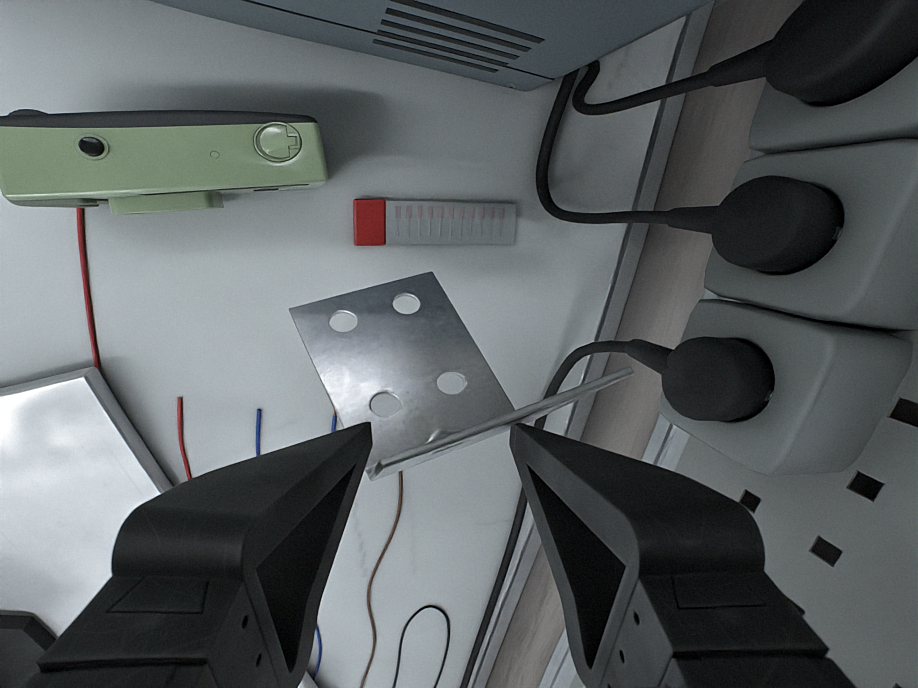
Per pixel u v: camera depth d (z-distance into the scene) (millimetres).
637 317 356
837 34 134
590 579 95
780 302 166
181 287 248
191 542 64
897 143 135
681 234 319
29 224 217
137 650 53
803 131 161
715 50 298
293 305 268
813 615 182
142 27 202
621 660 70
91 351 245
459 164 266
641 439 337
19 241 218
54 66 199
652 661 59
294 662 84
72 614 278
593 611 90
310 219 254
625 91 276
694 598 61
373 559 352
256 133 176
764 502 208
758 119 179
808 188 146
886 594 162
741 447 175
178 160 171
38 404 230
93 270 232
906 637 157
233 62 217
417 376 195
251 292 259
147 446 273
